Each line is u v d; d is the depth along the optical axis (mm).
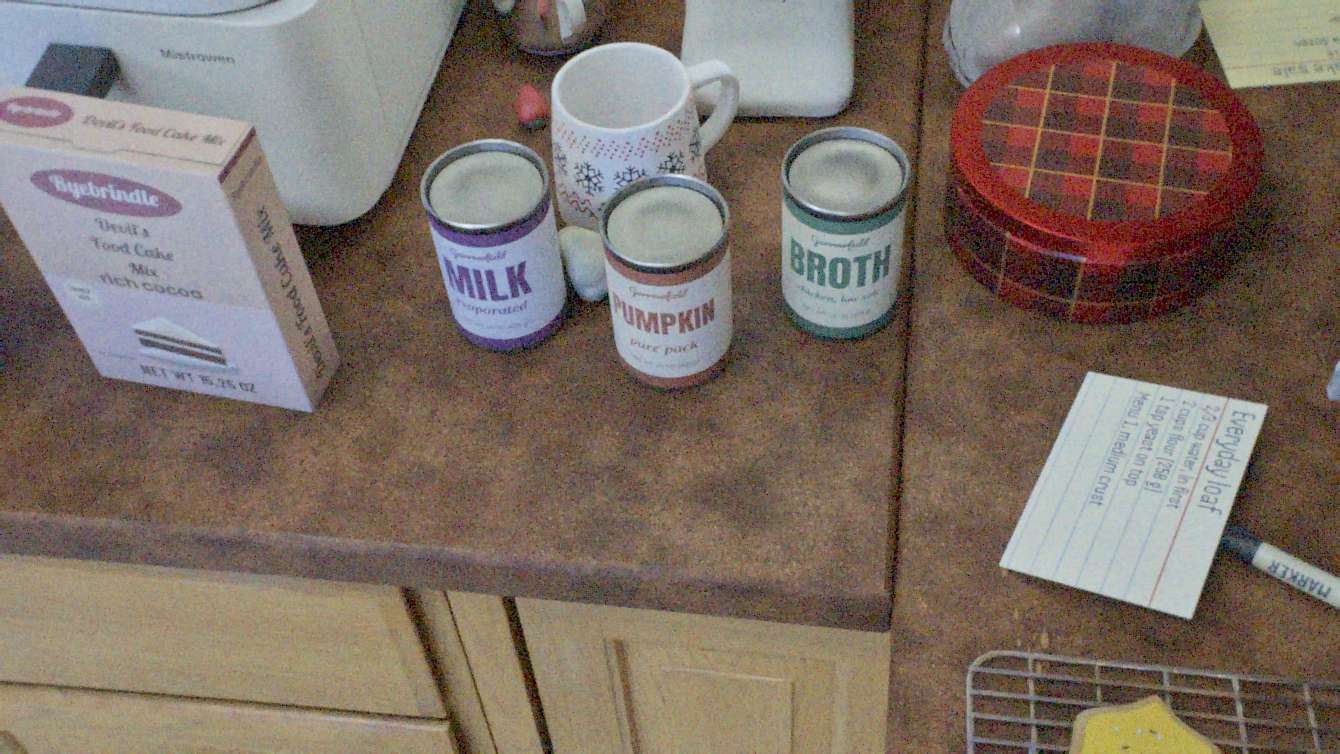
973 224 892
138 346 861
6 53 868
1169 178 868
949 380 868
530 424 859
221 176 733
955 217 915
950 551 789
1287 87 1027
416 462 844
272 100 861
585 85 954
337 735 1028
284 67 844
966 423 846
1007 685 737
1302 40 1057
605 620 906
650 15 1116
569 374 883
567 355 893
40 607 933
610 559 795
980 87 930
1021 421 845
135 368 880
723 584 786
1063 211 854
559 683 979
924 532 798
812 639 889
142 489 840
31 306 938
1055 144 892
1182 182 865
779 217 966
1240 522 795
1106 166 877
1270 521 795
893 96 1042
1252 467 818
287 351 828
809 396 864
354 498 829
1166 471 800
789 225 841
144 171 738
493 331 879
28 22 846
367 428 862
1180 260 856
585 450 845
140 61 855
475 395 875
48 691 1043
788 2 985
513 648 946
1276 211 948
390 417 867
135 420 874
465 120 1044
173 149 741
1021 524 796
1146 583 752
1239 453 797
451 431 858
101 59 844
